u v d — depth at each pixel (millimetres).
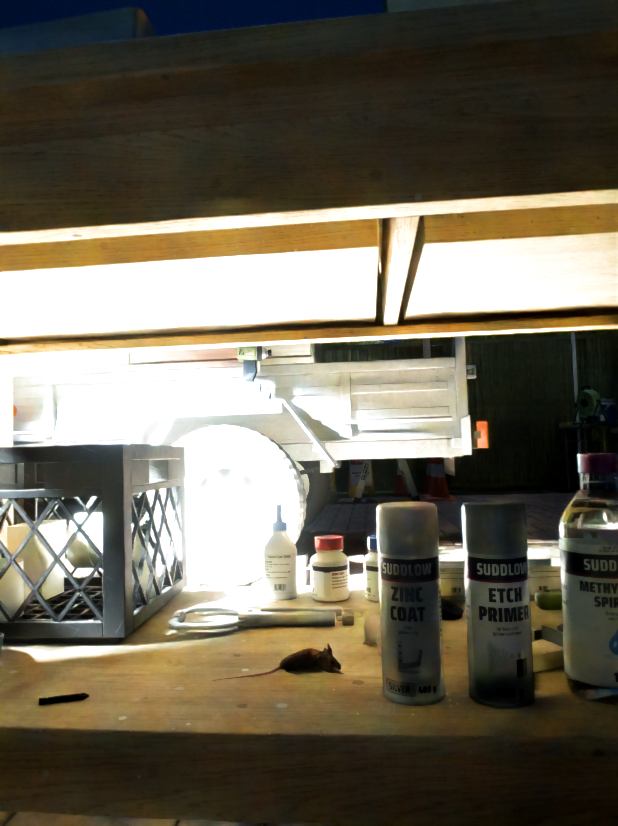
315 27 563
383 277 1056
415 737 545
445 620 919
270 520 2219
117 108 622
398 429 2402
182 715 604
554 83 576
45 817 806
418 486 7211
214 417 2477
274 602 1066
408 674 615
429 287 928
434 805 549
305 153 598
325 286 906
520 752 534
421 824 549
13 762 594
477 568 617
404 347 7359
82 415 2545
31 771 591
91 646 839
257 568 2205
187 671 730
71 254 781
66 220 621
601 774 535
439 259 794
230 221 617
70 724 588
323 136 597
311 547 3162
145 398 2513
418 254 810
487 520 612
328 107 598
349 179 592
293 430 2446
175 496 1124
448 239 730
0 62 596
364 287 917
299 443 2600
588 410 5901
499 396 7204
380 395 2417
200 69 576
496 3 546
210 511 2291
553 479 7083
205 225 626
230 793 569
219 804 570
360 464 6932
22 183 629
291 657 721
